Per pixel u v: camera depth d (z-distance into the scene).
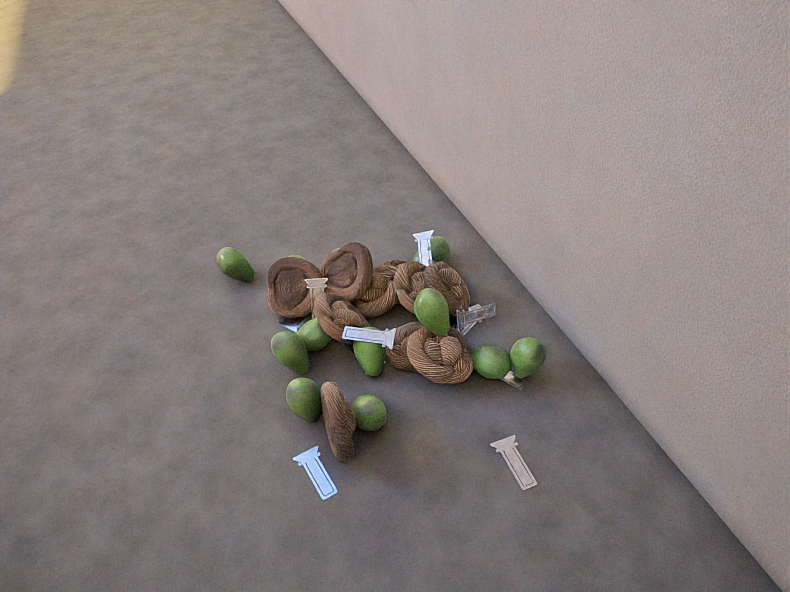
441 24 1.345
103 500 0.999
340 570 0.904
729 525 0.925
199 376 1.189
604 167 0.960
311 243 1.485
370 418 1.023
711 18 0.691
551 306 1.258
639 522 0.941
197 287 1.381
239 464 1.042
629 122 0.875
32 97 2.178
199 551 0.931
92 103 2.117
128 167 1.783
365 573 0.899
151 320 1.308
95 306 1.346
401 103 1.730
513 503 0.973
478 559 0.909
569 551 0.912
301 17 2.536
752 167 0.701
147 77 2.263
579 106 0.973
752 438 0.827
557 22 0.960
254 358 1.219
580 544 0.920
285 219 1.562
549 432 1.069
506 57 1.135
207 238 1.515
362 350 1.147
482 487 0.996
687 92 0.758
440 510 0.969
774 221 0.694
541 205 1.177
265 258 1.449
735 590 0.859
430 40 1.424
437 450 1.050
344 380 1.170
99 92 2.183
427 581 0.888
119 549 0.936
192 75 2.259
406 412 1.111
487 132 1.295
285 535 0.946
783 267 0.701
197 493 1.004
